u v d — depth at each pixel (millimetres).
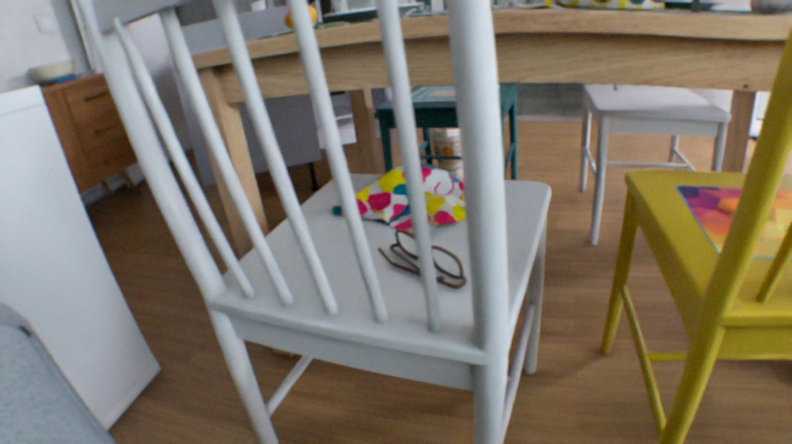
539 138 2444
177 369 1061
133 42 348
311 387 988
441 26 604
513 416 860
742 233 359
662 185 710
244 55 321
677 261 520
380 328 469
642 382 880
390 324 473
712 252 515
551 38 606
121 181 2598
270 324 539
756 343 432
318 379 1010
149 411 927
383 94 1989
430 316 440
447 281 533
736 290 395
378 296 454
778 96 287
